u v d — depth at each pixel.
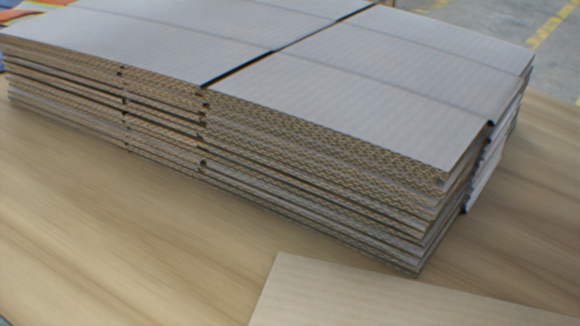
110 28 0.471
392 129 0.342
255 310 0.336
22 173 0.444
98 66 0.430
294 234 0.394
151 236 0.388
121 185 0.433
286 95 0.370
